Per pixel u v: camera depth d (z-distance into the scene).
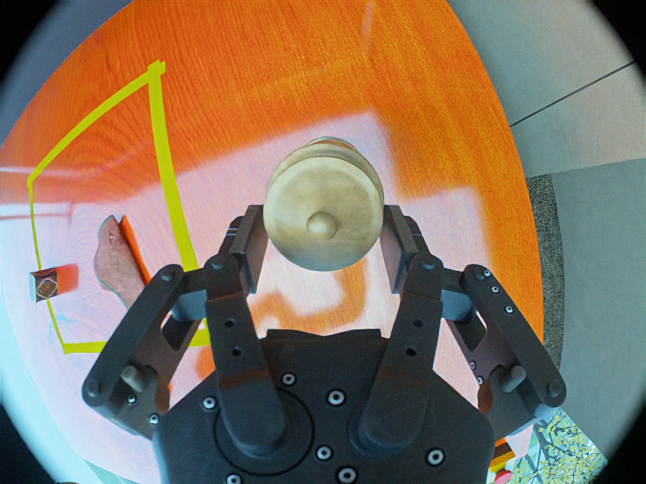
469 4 0.401
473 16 0.416
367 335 0.073
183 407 0.053
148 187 0.402
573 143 0.309
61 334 0.469
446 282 0.092
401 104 0.356
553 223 1.072
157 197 0.402
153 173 0.399
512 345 0.064
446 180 0.361
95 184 0.414
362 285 0.385
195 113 0.384
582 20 0.156
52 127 0.420
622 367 0.575
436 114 0.353
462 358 0.382
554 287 1.098
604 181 0.672
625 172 0.535
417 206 0.368
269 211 0.105
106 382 0.053
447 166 0.359
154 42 0.378
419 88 0.351
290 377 0.061
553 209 1.065
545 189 1.062
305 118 0.370
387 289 0.382
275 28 0.359
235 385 0.051
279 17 0.356
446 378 0.387
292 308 0.397
